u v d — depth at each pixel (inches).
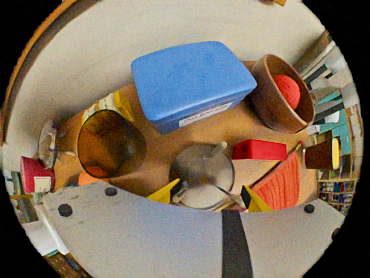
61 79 4.20
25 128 3.36
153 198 3.07
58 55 2.46
